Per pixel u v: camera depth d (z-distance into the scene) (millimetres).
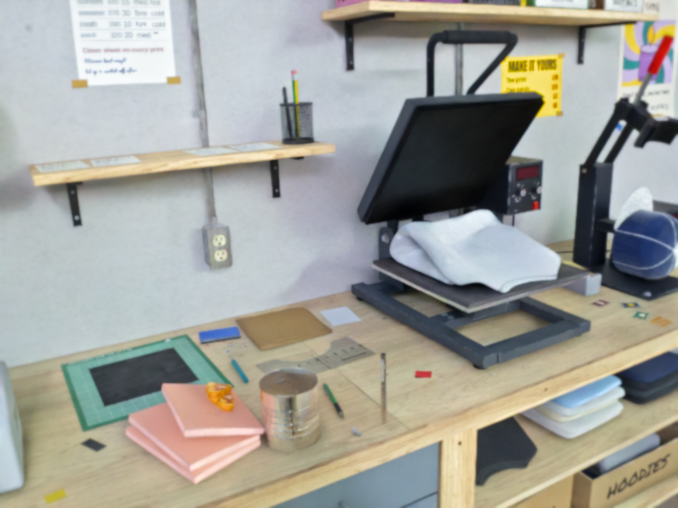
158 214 1470
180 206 1493
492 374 1269
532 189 1682
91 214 1393
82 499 924
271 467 991
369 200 1507
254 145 1469
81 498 926
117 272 1454
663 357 1857
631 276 1785
